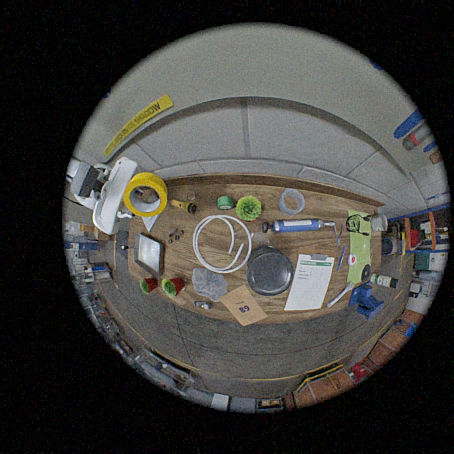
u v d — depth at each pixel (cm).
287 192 39.3
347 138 14.9
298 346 85.1
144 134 12.4
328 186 37.2
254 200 34.5
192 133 18.3
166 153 22.9
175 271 35.7
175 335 80.6
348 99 5.9
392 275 103.1
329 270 36.6
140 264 32.1
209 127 17.5
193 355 68.3
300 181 37.6
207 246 38.9
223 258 38.1
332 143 18.3
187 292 33.8
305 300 33.7
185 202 39.1
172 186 44.5
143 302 90.5
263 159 30.2
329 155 22.8
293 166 31.8
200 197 43.3
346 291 32.8
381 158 14.1
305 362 67.1
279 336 93.9
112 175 7.7
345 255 38.2
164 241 38.5
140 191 14.1
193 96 8.4
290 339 91.2
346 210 43.2
